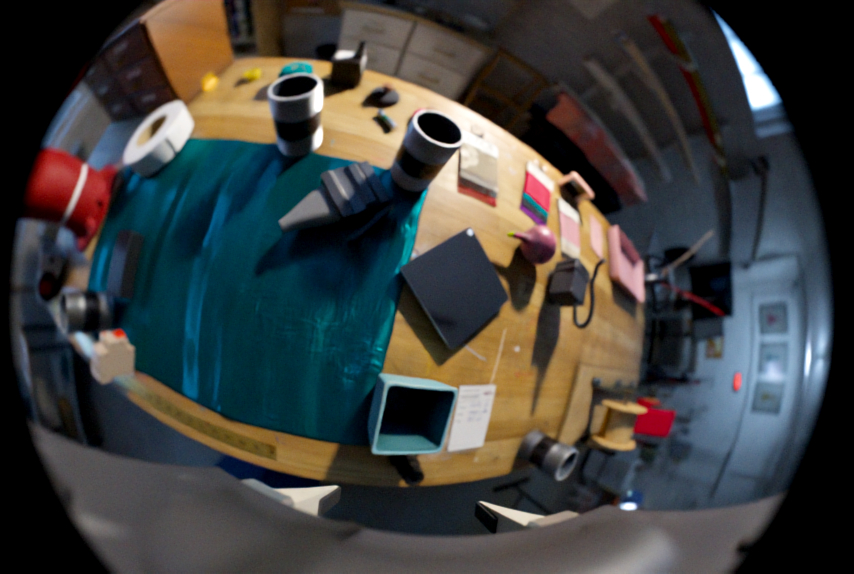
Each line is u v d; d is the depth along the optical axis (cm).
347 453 26.8
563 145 123.5
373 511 110.2
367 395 28.4
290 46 78.0
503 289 34.8
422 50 71.9
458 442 32.8
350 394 27.6
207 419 19.4
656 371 299.6
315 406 25.8
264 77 21.6
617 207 156.3
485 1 42.2
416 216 31.9
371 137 29.9
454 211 34.3
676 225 148.1
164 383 16.6
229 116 20.2
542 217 41.7
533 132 123.1
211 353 20.8
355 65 23.2
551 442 32.9
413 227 31.7
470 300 32.5
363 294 28.9
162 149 12.6
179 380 18.0
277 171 24.6
